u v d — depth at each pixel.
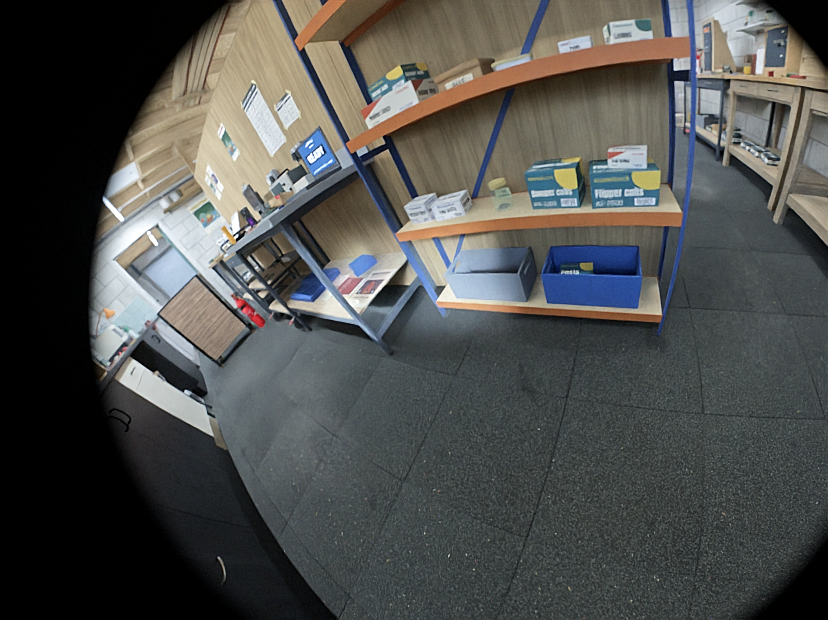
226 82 0.813
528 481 0.713
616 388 0.847
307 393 1.288
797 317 0.711
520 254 1.171
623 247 0.944
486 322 1.283
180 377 1.475
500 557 0.559
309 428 1.093
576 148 0.761
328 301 1.369
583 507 0.607
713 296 0.956
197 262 2.709
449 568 0.558
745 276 0.957
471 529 0.639
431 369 1.168
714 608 0.287
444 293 1.359
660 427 0.695
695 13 1.977
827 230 0.682
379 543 0.643
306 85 0.798
